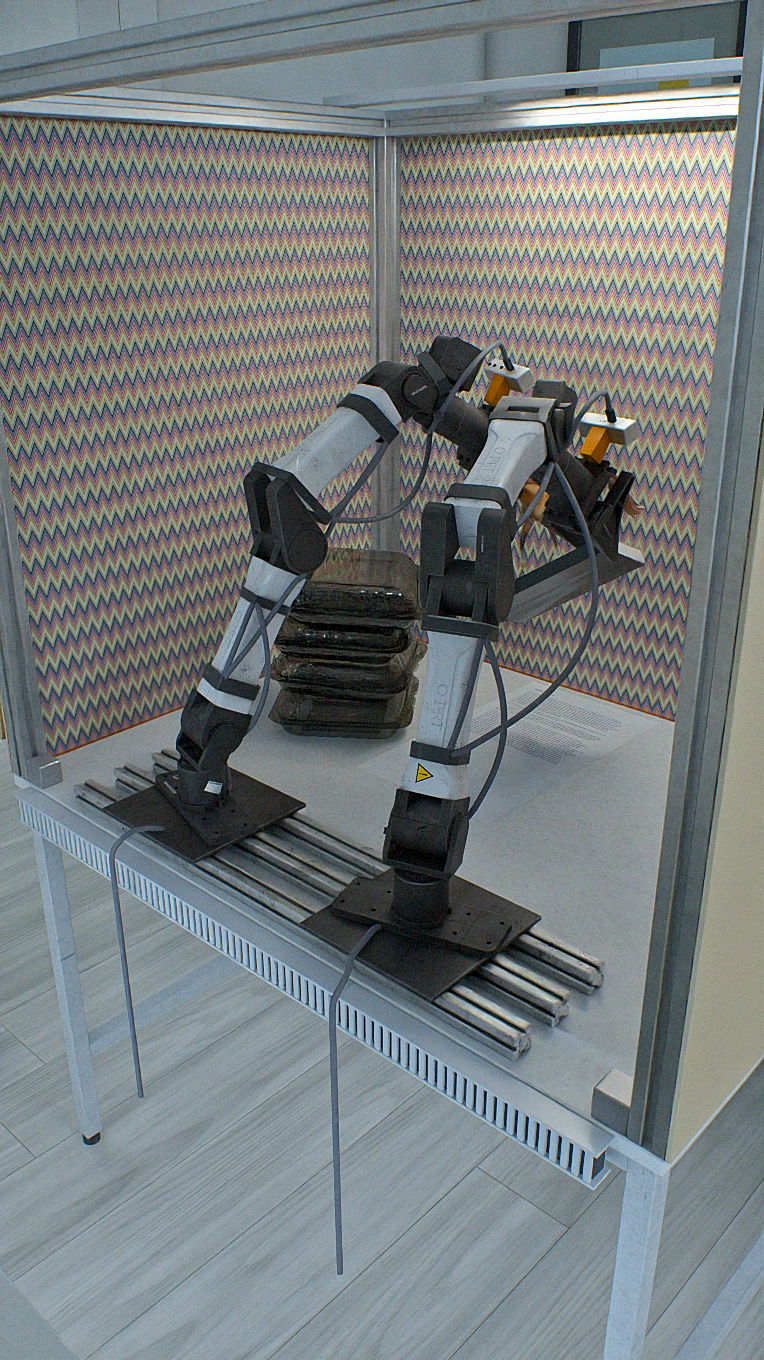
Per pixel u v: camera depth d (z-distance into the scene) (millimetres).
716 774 810
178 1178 1855
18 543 1509
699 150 1504
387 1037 1139
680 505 1686
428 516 1165
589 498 1404
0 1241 1734
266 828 1490
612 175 1602
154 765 1645
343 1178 1856
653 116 1493
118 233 1539
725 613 767
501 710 1187
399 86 2289
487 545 1146
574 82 1444
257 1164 1884
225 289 1702
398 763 1673
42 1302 1633
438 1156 1900
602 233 1640
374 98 1672
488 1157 1898
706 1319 1376
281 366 1828
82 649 1682
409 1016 1147
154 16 1822
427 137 1801
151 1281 1669
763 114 656
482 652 1204
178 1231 1755
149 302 1607
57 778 1613
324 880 1325
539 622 1940
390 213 1866
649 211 1580
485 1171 1869
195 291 1661
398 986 1170
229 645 1414
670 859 861
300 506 1361
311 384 1889
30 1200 1810
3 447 1454
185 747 1465
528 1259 1706
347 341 1925
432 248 1860
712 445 737
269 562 1388
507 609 1203
